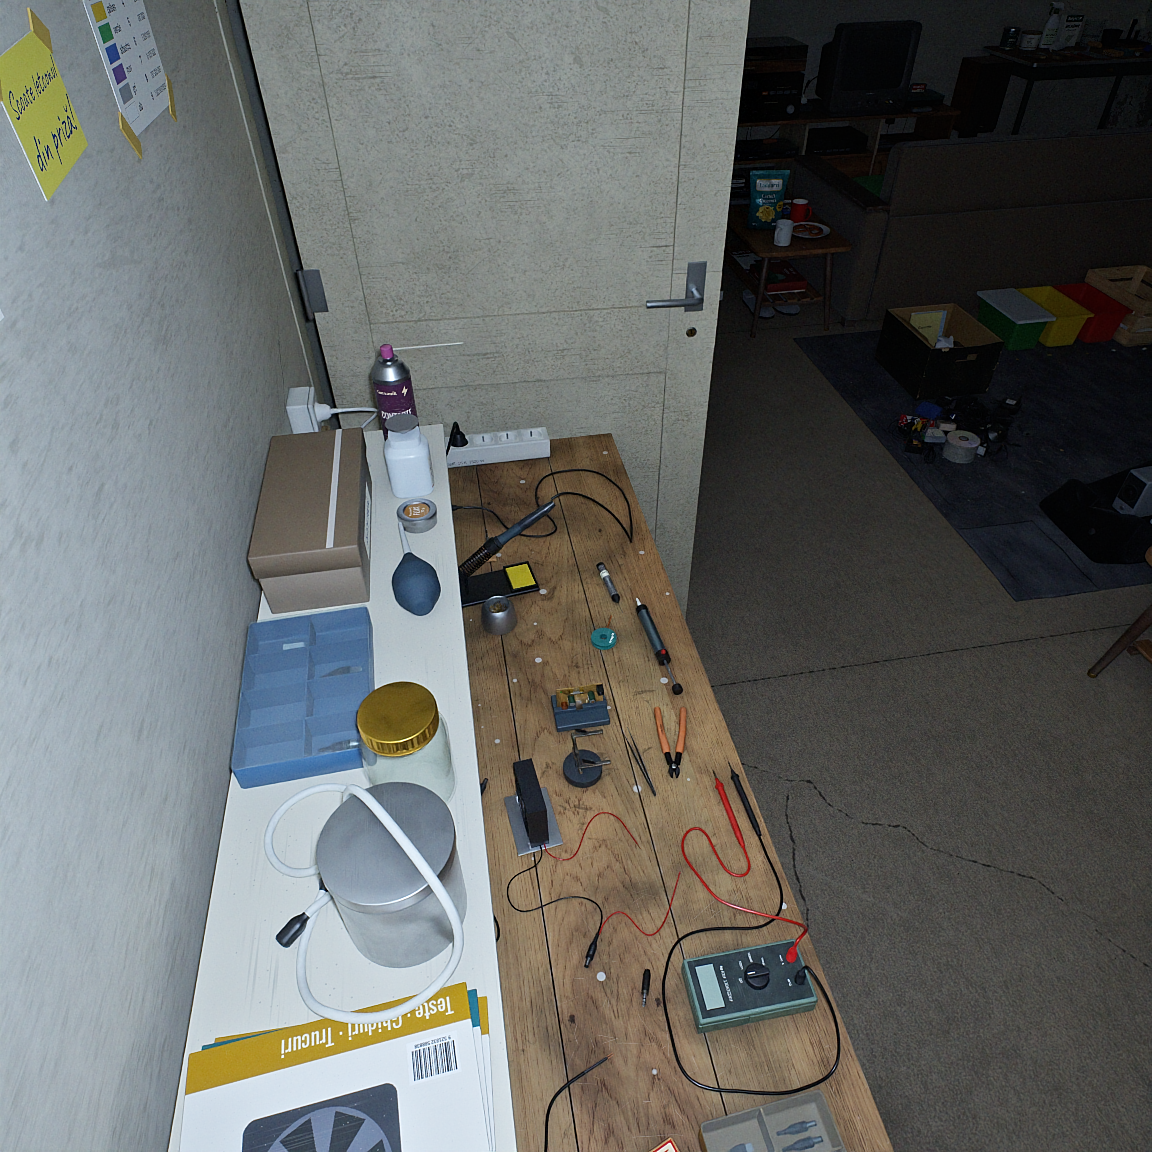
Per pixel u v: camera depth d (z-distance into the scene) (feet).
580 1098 2.765
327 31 4.588
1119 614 8.203
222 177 3.884
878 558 8.894
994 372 11.996
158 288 2.806
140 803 2.161
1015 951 5.703
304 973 2.106
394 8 4.557
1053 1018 5.374
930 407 11.093
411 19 4.600
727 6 4.718
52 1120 1.599
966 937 5.781
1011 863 6.199
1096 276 12.907
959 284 12.897
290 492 3.238
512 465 5.650
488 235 5.436
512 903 3.284
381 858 1.970
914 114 16.538
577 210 5.402
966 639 7.966
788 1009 2.912
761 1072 2.818
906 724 7.198
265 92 4.710
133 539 2.332
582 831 3.523
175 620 2.572
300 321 5.412
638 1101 2.757
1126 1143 4.851
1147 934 5.783
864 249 12.233
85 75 2.415
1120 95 19.083
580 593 4.661
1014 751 6.970
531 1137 2.683
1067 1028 5.327
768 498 9.744
